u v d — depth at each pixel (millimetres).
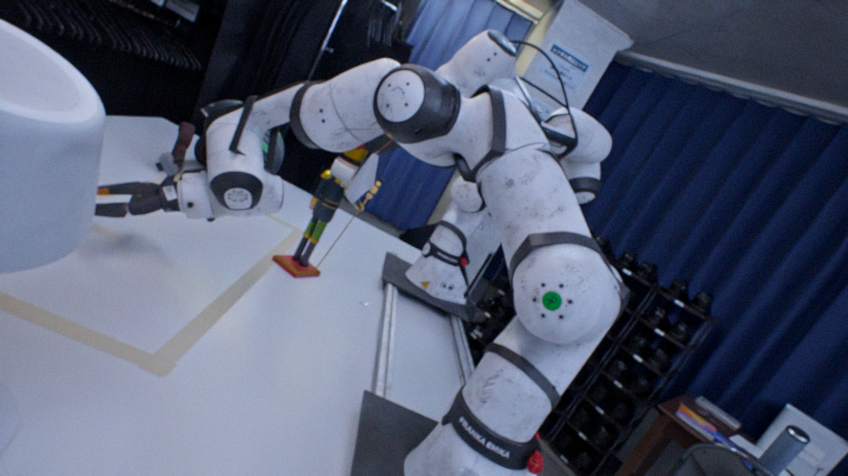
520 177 561
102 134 347
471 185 1292
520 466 578
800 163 2457
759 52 2257
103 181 1040
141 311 706
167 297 772
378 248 1712
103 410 520
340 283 1216
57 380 524
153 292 764
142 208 797
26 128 284
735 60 2451
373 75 668
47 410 486
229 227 1172
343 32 2230
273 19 1930
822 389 2225
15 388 489
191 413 579
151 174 1224
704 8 2158
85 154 330
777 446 1723
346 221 1827
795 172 2463
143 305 721
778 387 2307
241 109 814
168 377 613
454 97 591
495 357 580
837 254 2252
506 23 3359
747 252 2492
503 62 844
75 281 690
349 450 665
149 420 539
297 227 1449
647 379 2582
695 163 2784
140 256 842
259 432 609
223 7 2262
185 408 581
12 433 431
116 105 2050
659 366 2412
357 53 2177
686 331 2361
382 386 809
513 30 3372
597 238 2735
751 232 2541
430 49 3408
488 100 597
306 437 644
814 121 2435
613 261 2705
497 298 3241
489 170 584
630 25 2718
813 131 2437
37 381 510
